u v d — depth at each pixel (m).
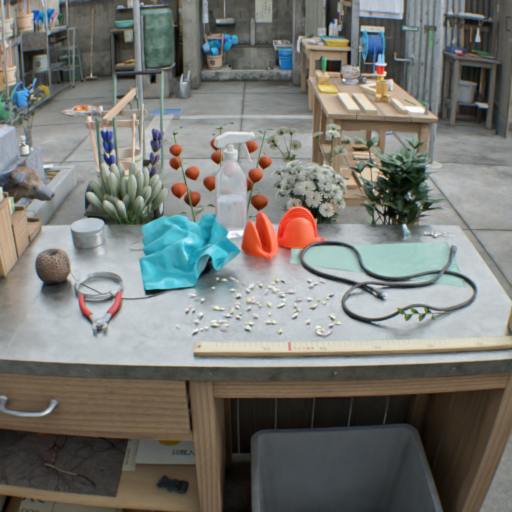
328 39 6.178
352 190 3.437
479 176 4.536
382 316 1.139
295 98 7.062
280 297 1.206
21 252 1.377
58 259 1.223
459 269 1.311
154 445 1.422
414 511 1.401
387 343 1.041
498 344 1.026
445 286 1.242
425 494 1.343
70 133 5.718
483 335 1.070
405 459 1.538
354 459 1.571
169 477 1.341
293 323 1.120
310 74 6.242
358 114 3.066
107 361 1.008
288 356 1.027
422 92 6.241
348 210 3.839
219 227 1.342
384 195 1.641
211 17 8.549
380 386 1.050
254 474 1.392
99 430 1.081
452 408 1.503
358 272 1.301
